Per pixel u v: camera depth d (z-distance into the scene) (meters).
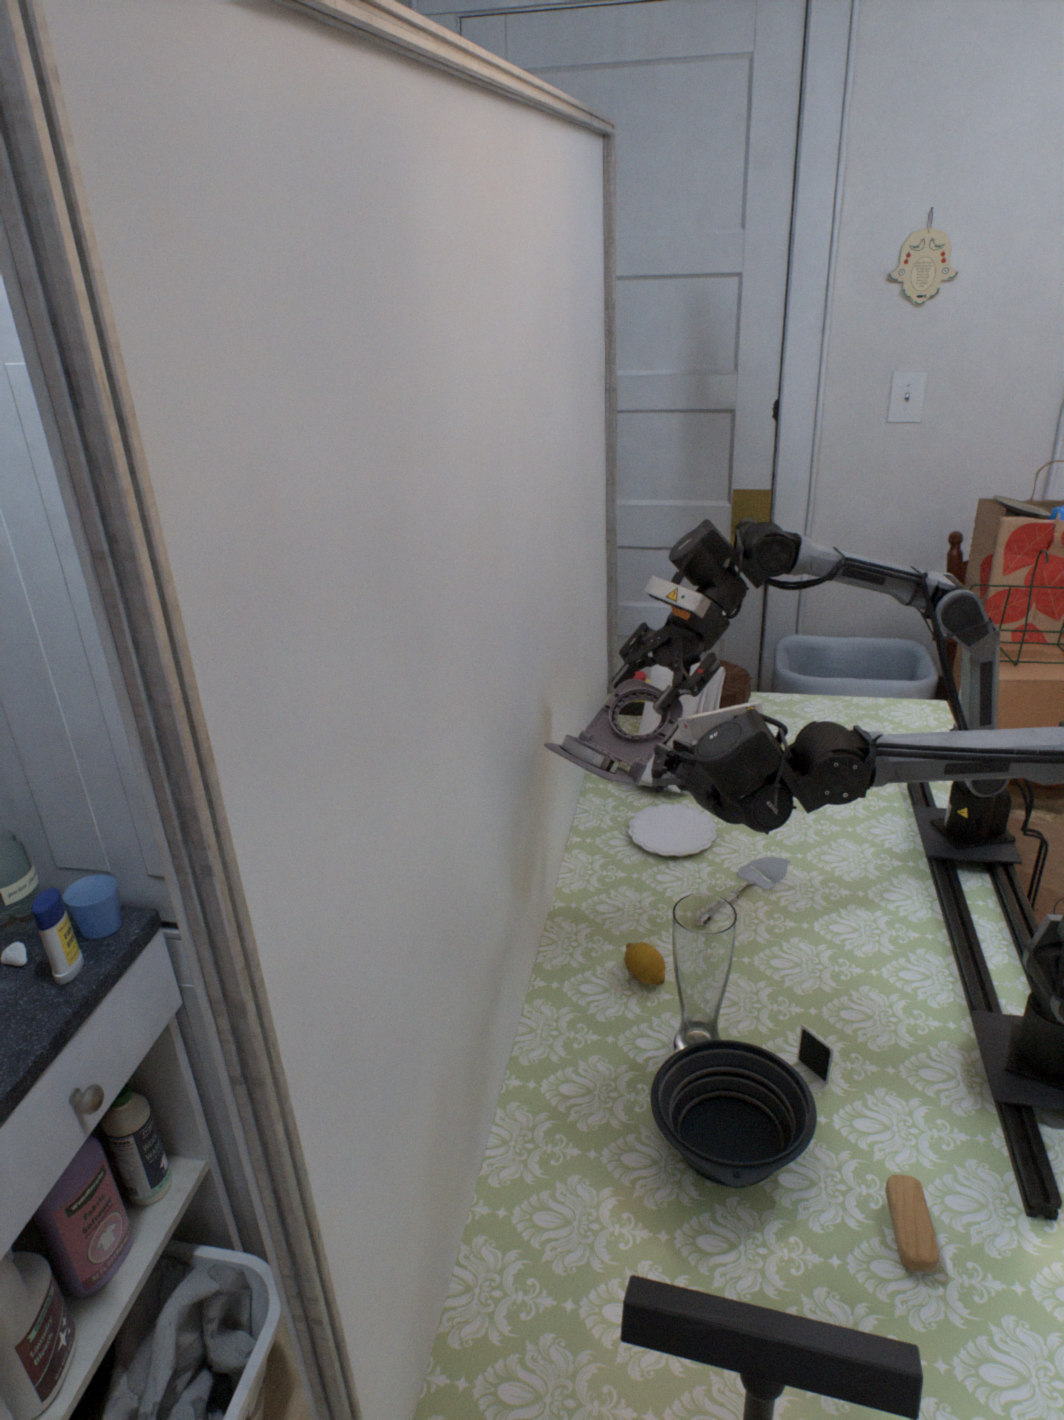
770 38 2.285
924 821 1.579
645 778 1.742
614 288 1.752
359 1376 0.715
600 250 1.683
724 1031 1.250
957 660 2.487
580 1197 1.051
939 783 1.743
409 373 0.717
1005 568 2.325
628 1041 1.242
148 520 0.368
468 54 0.774
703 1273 0.972
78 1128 1.176
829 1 2.217
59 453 0.348
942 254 2.409
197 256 0.428
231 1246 1.631
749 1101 1.142
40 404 0.341
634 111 2.417
